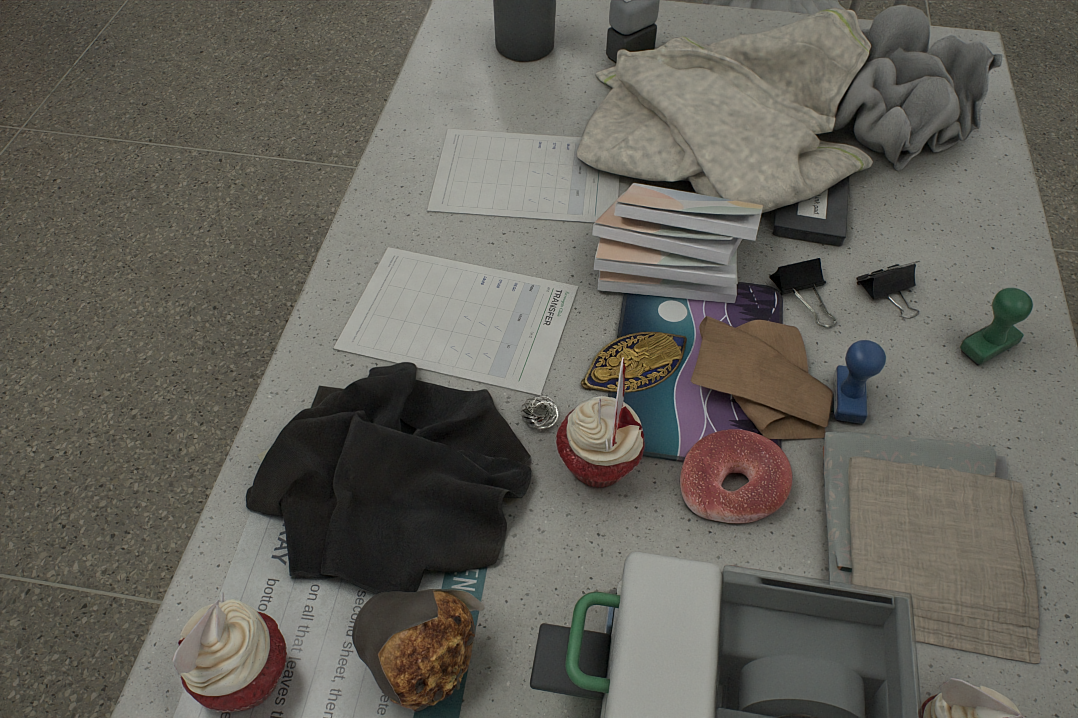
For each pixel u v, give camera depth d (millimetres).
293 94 2456
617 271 969
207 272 2051
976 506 817
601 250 975
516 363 935
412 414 891
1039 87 2488
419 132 1166
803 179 1042
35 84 2479
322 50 2582
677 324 965
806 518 828
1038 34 2645
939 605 767
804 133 1060
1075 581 792
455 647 696
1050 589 787
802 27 1115
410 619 678
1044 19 2694
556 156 1136
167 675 739
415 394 907
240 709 691
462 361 936
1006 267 1023
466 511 825
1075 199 2211
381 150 1144
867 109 1104
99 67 2528
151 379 1866
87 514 1675
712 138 1050
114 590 1585
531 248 1039
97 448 1763
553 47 1278
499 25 1236
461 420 862
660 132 1095
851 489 826
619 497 841
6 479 1720
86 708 1461
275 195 2209
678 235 949
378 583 782
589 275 1013
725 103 1095
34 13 2693
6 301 1995
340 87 2476
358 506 821
